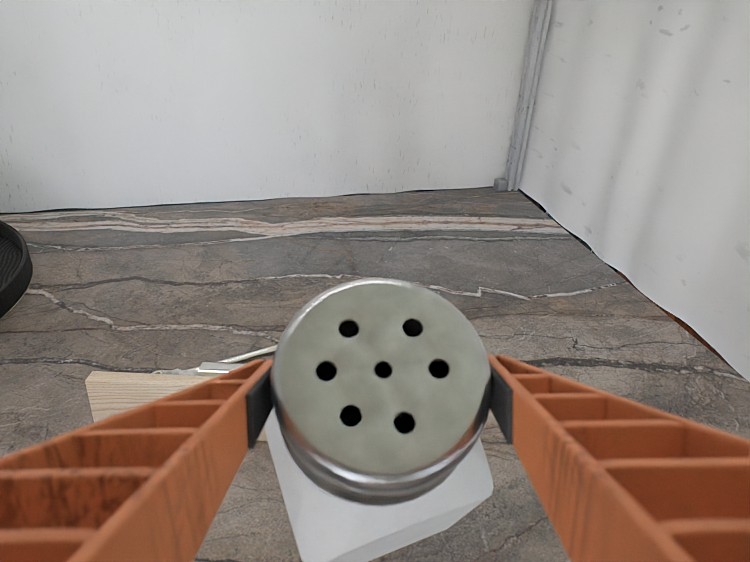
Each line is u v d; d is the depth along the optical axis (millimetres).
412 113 936
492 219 916
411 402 99
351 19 841
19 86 787
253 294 698
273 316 660
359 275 748
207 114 860
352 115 914
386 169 969
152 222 855
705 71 616
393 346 104
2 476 63
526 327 662
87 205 885
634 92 727
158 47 800
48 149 836
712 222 632
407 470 93
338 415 97
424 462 94
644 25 704
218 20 800
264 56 837
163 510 60
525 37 917
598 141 807
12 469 68
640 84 713
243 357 560
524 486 468
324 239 832
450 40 891
